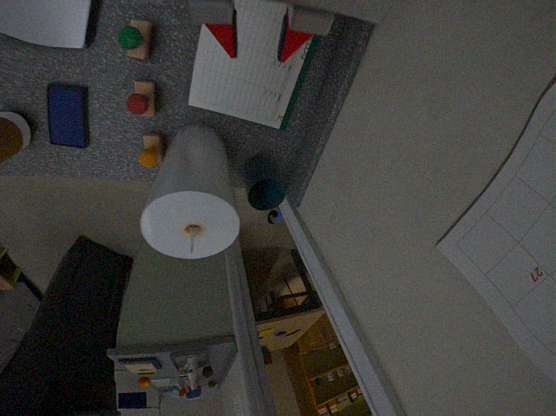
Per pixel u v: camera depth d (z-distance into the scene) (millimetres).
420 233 190
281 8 230
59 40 157
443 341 154
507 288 111
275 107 319
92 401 681
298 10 78
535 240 96
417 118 195
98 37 191
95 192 1110
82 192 1077
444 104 167
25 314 1132
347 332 258
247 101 300
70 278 1017
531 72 90
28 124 201
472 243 142
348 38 268
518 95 103
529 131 98
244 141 358
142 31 197
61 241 1221
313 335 2490
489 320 120
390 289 217
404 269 203
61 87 199
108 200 1175
